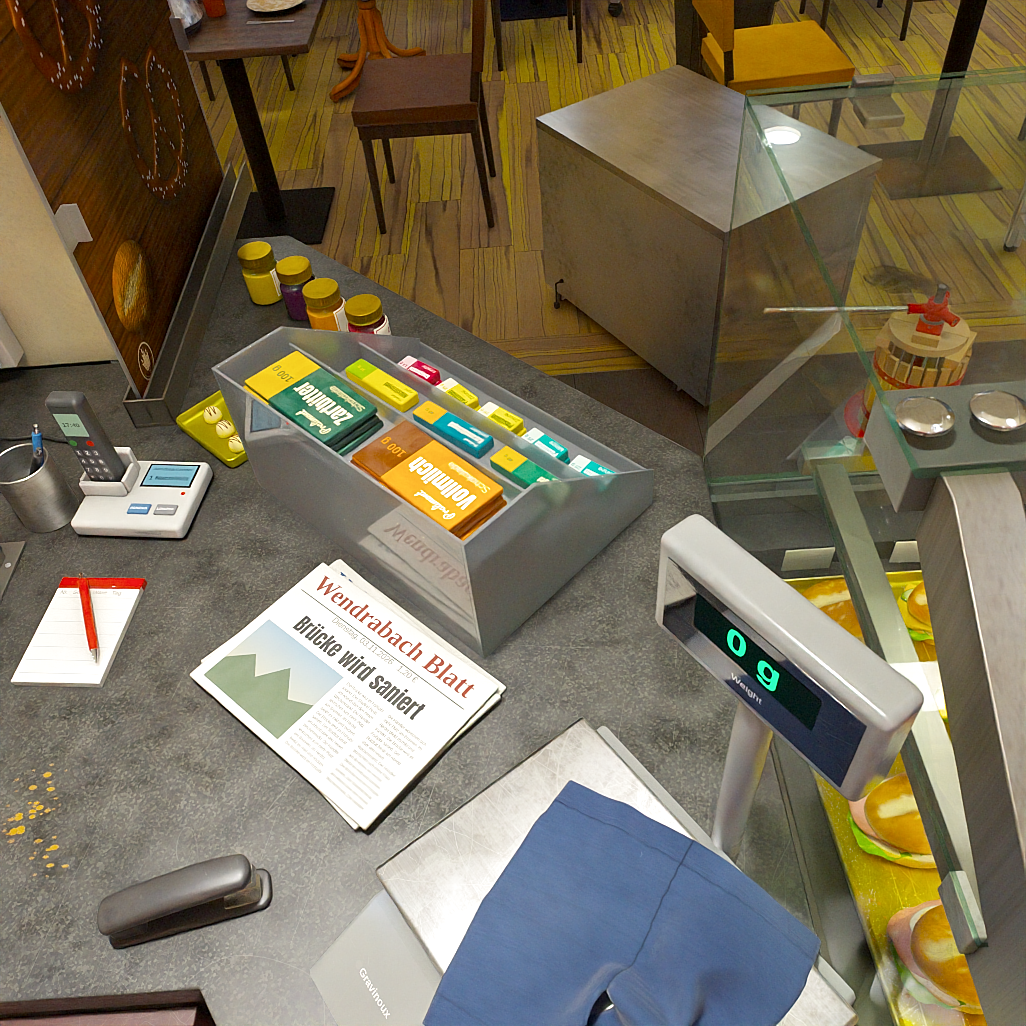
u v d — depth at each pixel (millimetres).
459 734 950
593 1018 677
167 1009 846
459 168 3656
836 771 545
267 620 1057
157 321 1394
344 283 1543
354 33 4676
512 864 757
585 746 829
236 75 3058
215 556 1152
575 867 751
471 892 749
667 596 612
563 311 2970
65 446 1312
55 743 988
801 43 3130
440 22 4698
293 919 847
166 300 1435
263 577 1124
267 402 1069
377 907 767
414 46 4512
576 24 4131
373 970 750
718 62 3076
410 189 3571
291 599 1075
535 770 817
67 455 1299
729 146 2418
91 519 1169
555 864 755
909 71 3955
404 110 3014
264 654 1026
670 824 776
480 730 964
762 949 693
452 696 973
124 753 975
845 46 4169
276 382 1082
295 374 1090
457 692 976
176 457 1281
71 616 1092
